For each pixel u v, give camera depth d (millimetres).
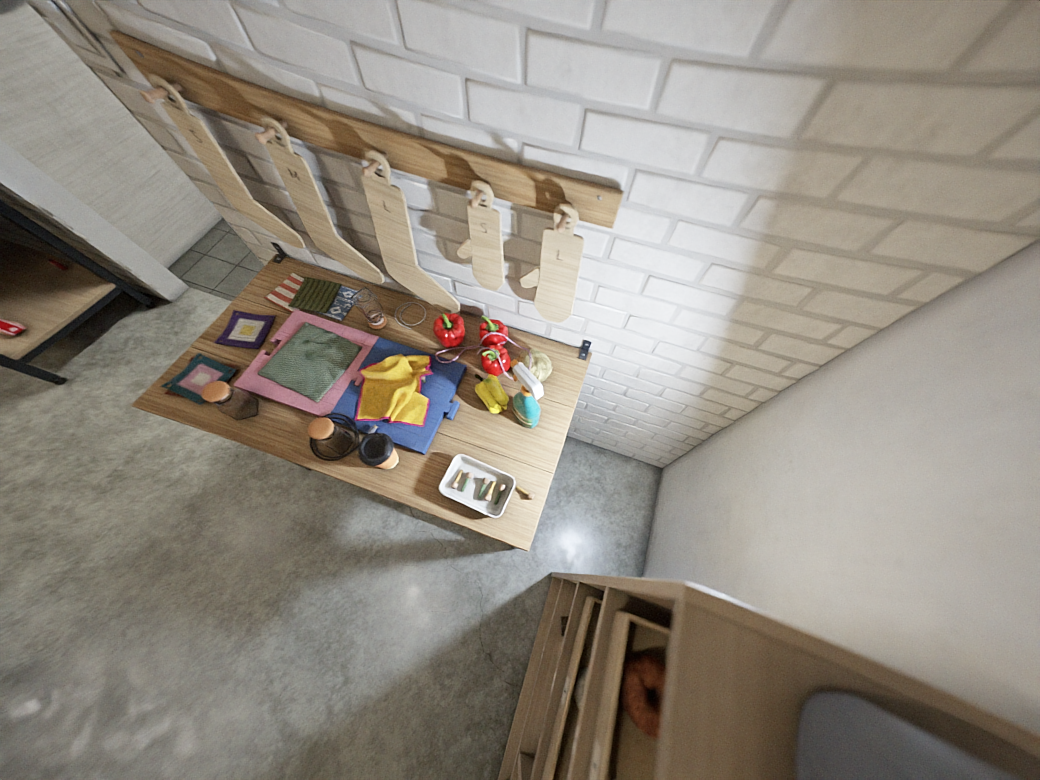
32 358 1706
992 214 539
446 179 729
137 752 1285
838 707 307
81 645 1397
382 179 743
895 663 527
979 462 509
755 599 809
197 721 1309
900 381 649
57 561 1504
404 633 1409
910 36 433
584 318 978
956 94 458
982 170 506
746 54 470
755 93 493
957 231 562
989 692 446
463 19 531
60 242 1667
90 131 1756
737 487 1017
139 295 1935
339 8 580
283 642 1393
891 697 332
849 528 644
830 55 454
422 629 1415
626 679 521
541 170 658
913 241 585
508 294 994
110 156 1821
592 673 569
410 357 1010
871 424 671
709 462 1237
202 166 990
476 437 965
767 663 337
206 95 776
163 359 1876
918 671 503
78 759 1285
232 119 824
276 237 1148
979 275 602
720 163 567
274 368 1009
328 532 1552
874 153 514
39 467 1648
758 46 464
